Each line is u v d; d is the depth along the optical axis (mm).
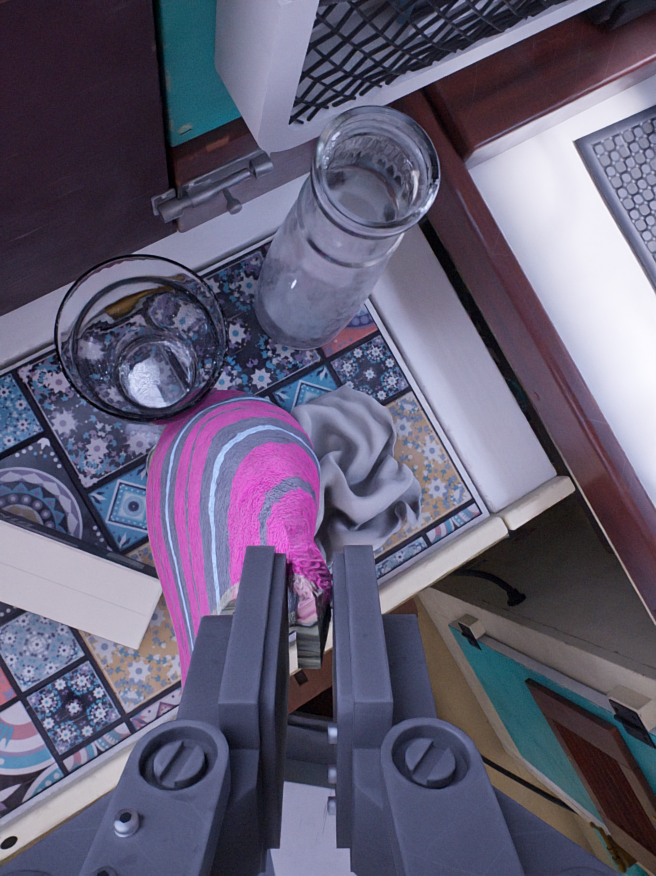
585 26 494
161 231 481
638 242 535
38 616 472
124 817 74
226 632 112
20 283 438
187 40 311
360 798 86
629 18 488
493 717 1342
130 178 384
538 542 1171
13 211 351
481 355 546
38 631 471
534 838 79
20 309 485
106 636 432
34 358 486
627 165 539
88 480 485
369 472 516
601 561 959
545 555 1096
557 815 1407
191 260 510
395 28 363
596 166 534
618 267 534
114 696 478
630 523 493
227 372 509
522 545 1201
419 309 539
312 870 1068
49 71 267
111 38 269
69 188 359
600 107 542
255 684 90
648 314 536
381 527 494
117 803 77
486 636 1068
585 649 760
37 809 451
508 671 999
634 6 475
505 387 547
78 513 482
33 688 469
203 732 87
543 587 981
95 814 82
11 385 481
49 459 481
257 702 88
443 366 539
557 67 487
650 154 544
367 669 93
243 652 96
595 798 901
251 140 421
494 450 541
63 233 404
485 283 502
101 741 473
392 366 532
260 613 104
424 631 1387
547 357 482
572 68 489
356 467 496
